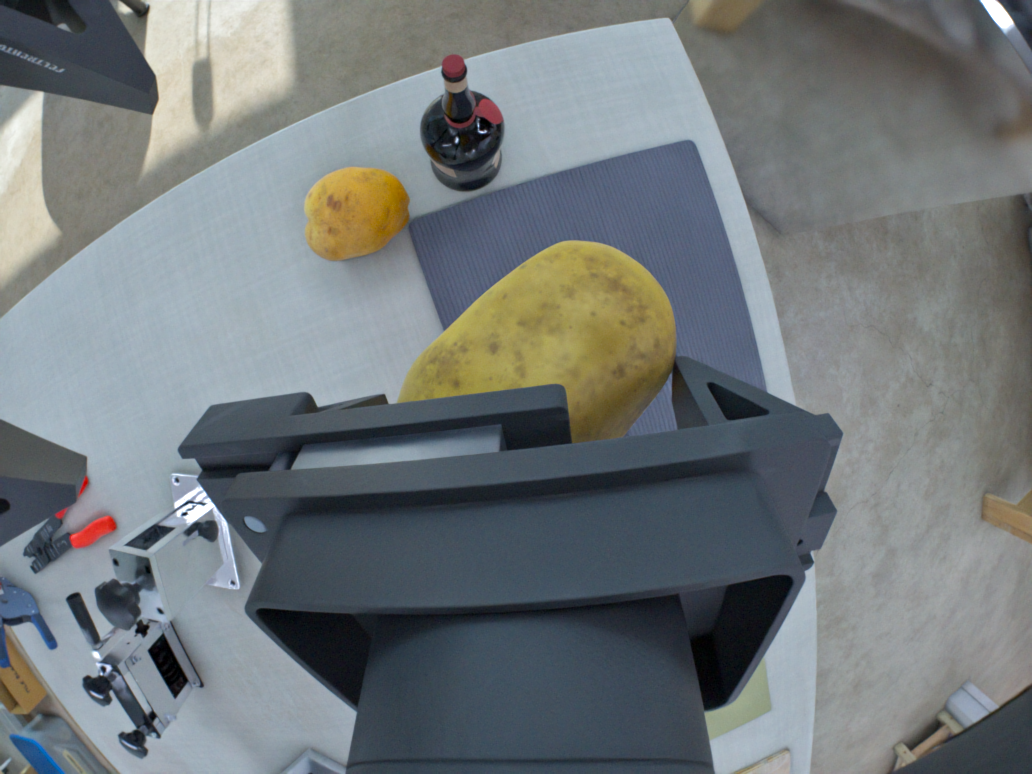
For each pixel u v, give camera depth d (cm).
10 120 96.6
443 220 39.0
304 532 7.1
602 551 6.0
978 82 36.3
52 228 106.5
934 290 126.2
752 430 6.8
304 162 37.8
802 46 57.4
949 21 32.4
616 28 37.3
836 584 140.7
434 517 7.0
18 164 100.6
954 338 129.5
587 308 11.6
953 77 39.4
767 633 6.3
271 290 39.4
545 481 6.8
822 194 90.1
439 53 108.5
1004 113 36.2
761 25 59.4
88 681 29.0
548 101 38.2
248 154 37.2
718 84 82.1
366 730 5.1
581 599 5.5
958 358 130.8
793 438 6.5
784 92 70.8
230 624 44.3
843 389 129.0
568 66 37.7
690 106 38.8
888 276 124.4
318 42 105.5
